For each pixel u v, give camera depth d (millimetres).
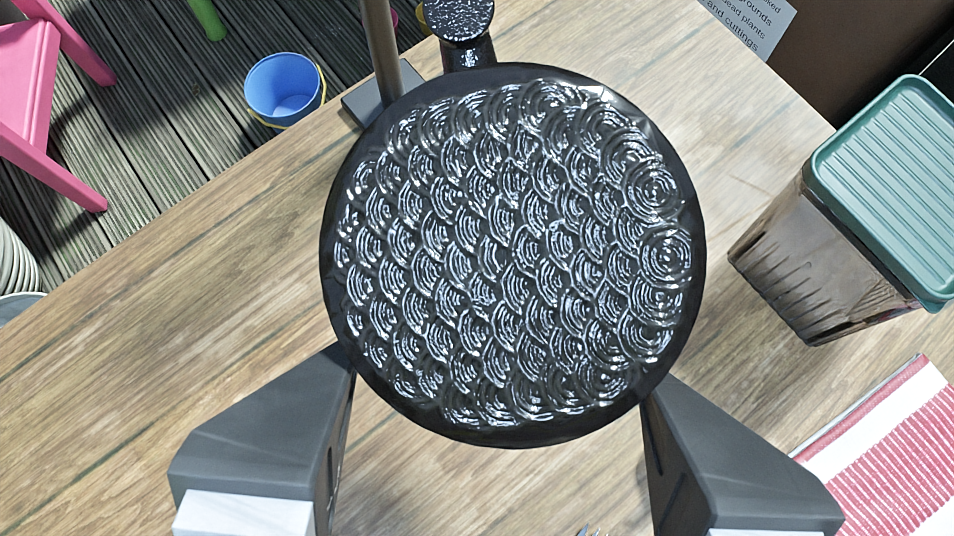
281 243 465
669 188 145
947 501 396
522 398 146
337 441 139
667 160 146
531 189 145
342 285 149
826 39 776
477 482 413
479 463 417
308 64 1396
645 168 145
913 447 406
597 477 414
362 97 490
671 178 145
